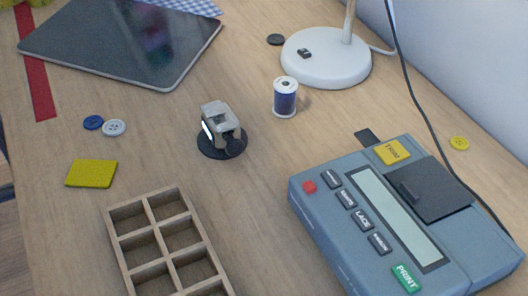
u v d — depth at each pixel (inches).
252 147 22.25
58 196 20.23
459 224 17.60
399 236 16.99
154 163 21.53
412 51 26.44
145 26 28.21
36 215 19.57
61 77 25.54
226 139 21.00
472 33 22.22
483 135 22.94
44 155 21.78
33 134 22.67
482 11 21.31
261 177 21.04
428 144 22.50
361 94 24.86
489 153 22.15
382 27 28.17
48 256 18.30
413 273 16.06
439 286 15.75
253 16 29.74
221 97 24.59
